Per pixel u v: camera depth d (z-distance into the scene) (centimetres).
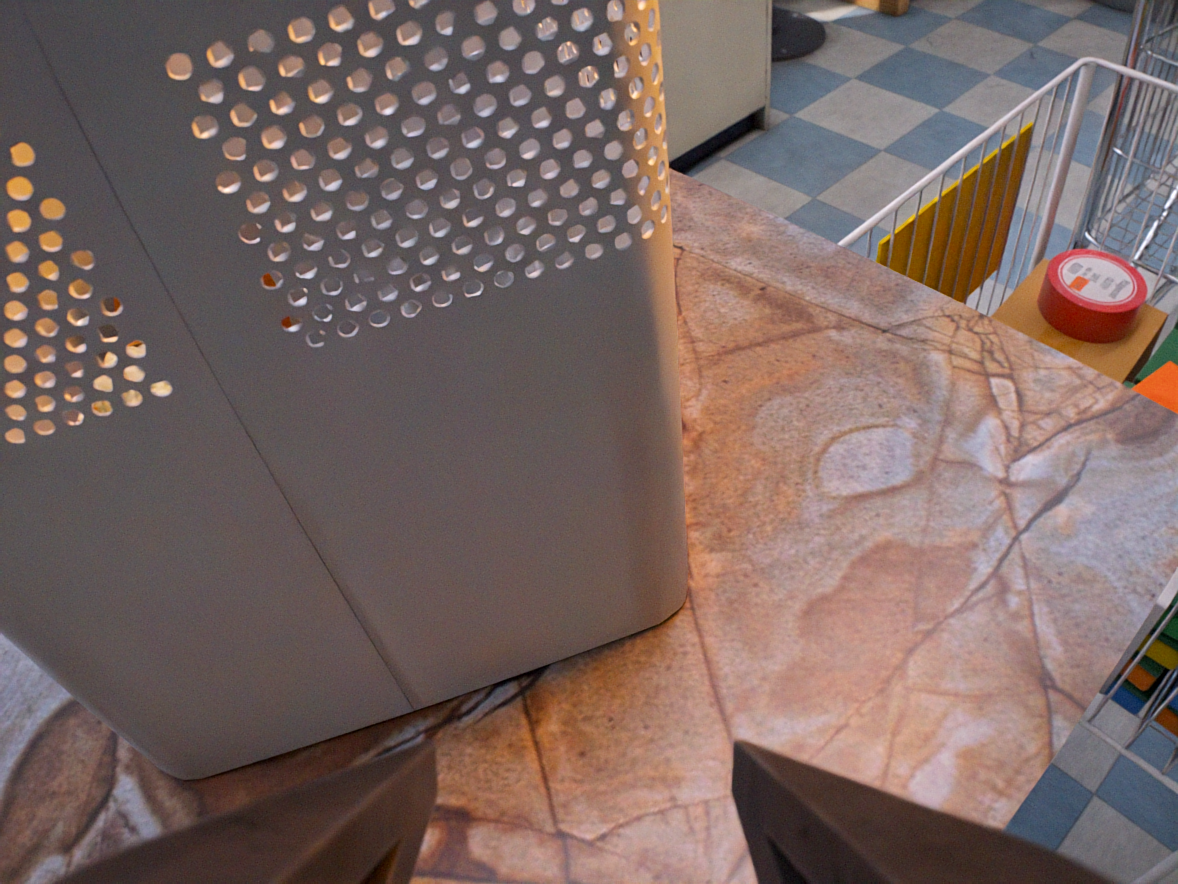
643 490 30.9
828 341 48.4
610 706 35.8
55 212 40.2
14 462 21.2
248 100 17.1
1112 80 243.1
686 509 41.9
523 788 33.9
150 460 22.7
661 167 24.3
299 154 43.0
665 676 36.4
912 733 33.6
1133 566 37.1
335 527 26.8
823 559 39.3
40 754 36.5
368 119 18.3
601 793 33.4
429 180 46.4
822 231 204.7
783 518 41.0
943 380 45.7
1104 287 95.9
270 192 18.6
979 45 262.6
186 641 28.4
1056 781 117.2
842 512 40.9
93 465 22.1
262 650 30.0
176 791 34.9
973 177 85.1
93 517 23.4
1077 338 97.4
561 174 21.0
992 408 44.0
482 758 34.8
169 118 16.7
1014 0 284.5
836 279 51.8
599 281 23.7
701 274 53.3
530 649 35.7
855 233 72.2
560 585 33.1
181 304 19.8
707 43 202.7
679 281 53.1
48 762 36.2
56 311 18.8
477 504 28.3
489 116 19.2
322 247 20.0
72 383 20.2
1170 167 211.2
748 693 35.5
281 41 16.5
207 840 8.7
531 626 34.5
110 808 34.6
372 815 10.6
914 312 49.3
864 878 8.6
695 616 38.1
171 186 17.7
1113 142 107.4
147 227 18.2
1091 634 35.3
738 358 48.3
